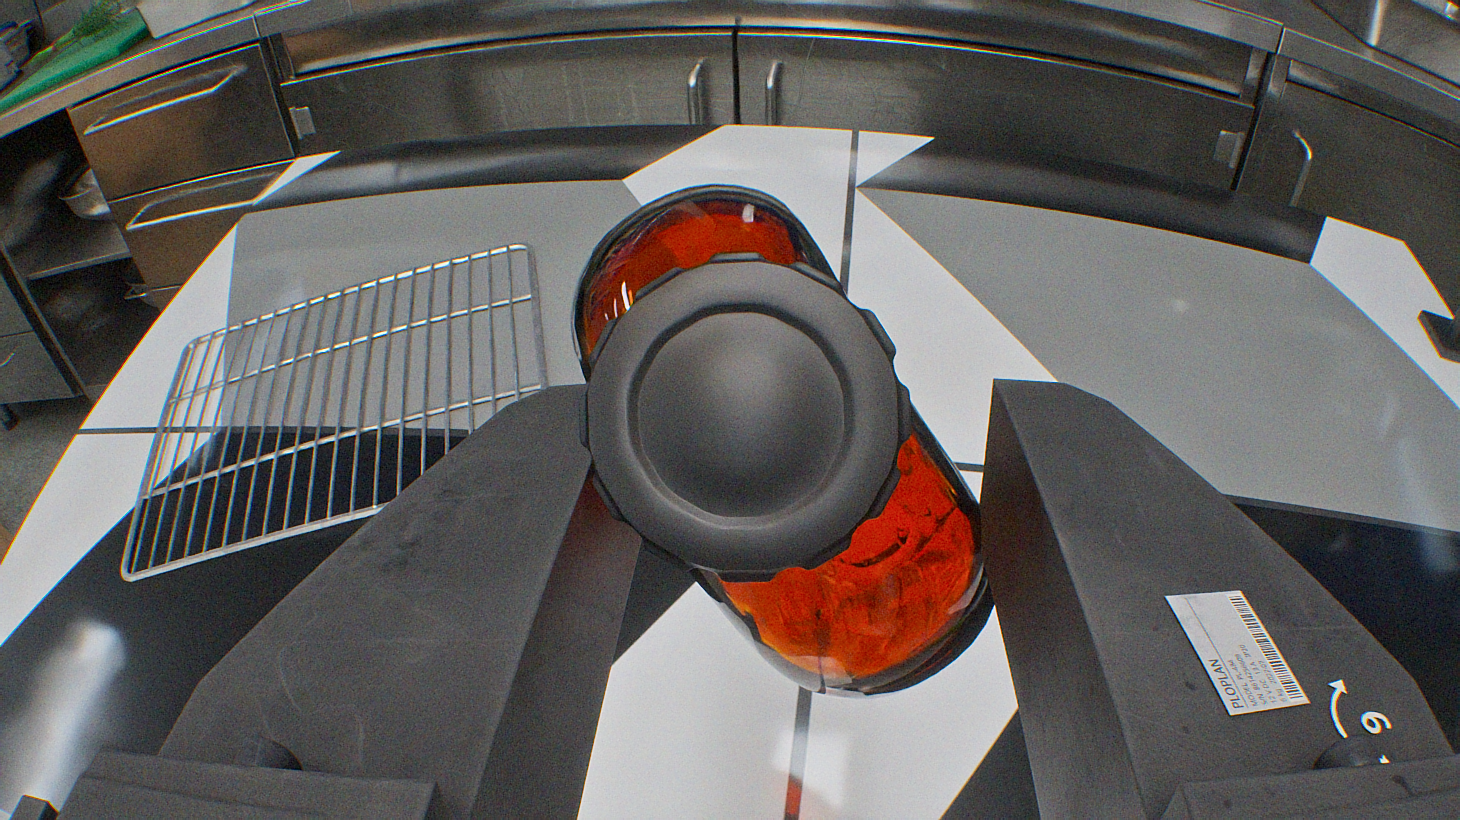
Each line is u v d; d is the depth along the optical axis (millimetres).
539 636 78
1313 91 754
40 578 477
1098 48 805
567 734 86
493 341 583
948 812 387
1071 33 797
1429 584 450
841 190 689
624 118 958
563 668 86
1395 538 471
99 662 437
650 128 771
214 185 1038
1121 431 99
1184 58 786
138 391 587
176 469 529
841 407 79
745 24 853
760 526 81
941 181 700
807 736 411
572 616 89
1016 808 387
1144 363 561
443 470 98
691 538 81
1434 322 600
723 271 78
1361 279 649
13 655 439
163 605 461
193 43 820
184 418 561
